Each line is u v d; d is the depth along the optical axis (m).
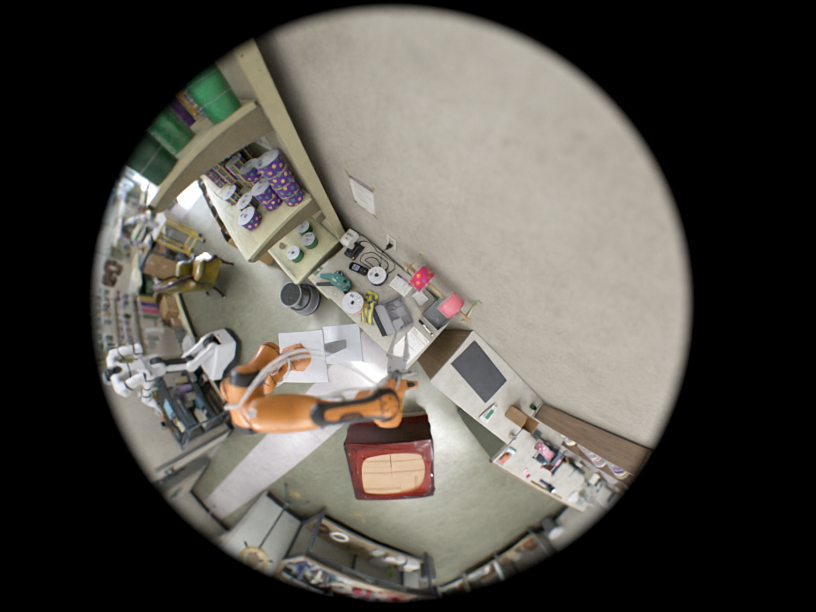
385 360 1.855
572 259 0.231
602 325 0.242
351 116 0.307
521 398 0.940
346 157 0.494
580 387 0.447
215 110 0.169
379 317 1.005
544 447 0.726
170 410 0.873
